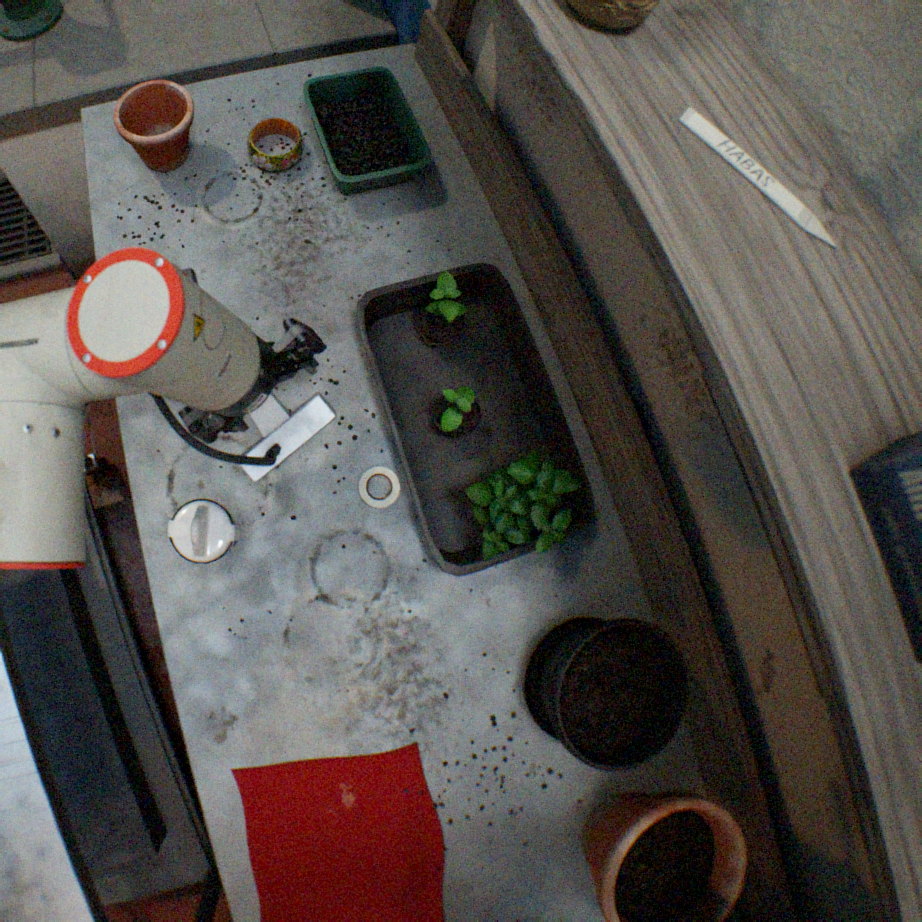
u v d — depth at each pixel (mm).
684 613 515
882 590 206
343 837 484
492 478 574
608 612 582
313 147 871
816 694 384
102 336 345
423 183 842
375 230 808
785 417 250
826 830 348
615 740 452
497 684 554
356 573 616
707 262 290
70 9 1172
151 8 1163
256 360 450
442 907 442
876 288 281
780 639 434
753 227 300
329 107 888
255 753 528
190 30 1130
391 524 639
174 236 807
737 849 363
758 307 278
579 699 473
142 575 1333
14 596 1026
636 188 313
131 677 1045
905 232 293
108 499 1416
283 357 528
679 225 301
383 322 745
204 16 1148
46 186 1288
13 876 476
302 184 841
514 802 493
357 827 489
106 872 858
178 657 576
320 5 1159
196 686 561
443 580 609
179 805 928
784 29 353
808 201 309
